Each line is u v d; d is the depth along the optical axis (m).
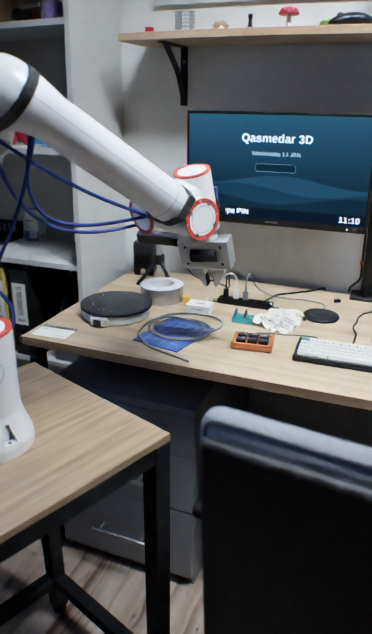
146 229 1.111
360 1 1.459
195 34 1.443
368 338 1.391
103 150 0.858
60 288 2.048
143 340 1.350
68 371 1.512
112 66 1.715
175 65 1.631
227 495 0.604
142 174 0.914
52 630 1.403
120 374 1.498
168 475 0.988
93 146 0.846
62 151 0.843
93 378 1.475
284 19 1.546
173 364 1.249
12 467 0.863
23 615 1.445
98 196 0.998
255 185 1.589
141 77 1.762
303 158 1.513
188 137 1.617
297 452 0.566
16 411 0.893
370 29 1.286
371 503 0.510
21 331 1.923
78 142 0.831
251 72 1.630
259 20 1.572
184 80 1.710
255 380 1.182
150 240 1.744
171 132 1.788
